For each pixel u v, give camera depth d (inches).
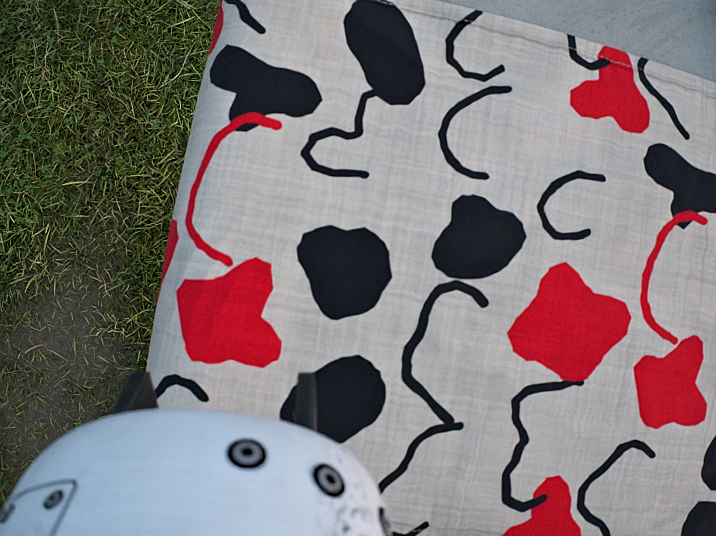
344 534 2.92
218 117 9.09
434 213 9.44
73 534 2.46
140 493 2.70
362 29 9.41
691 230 9.87
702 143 9.95
